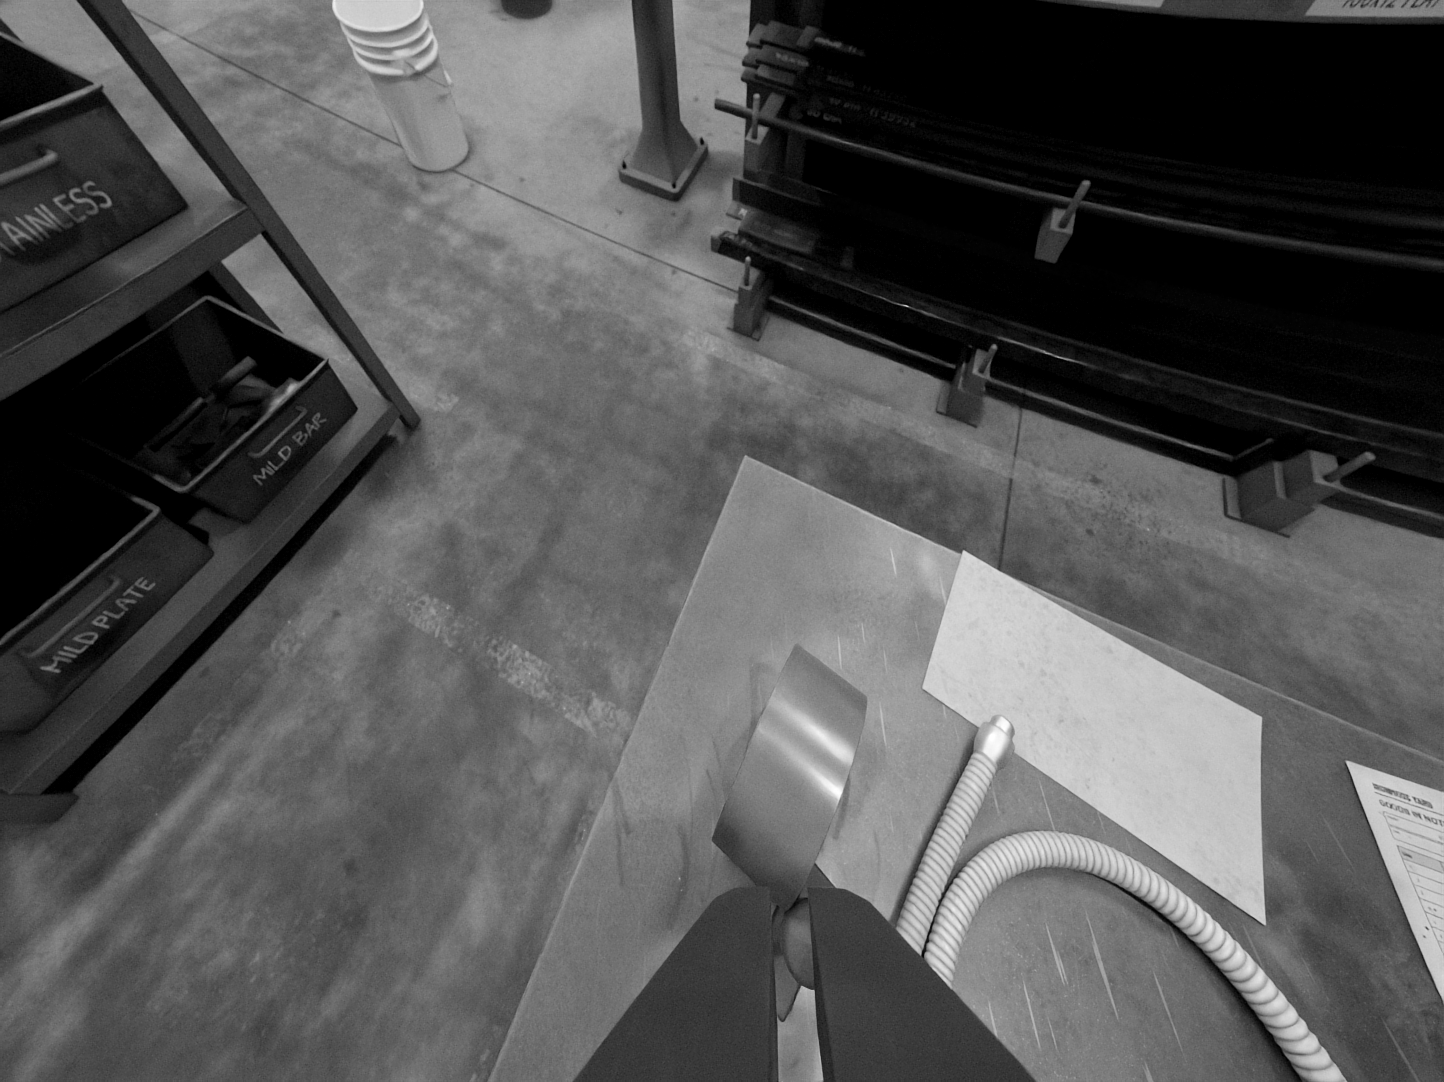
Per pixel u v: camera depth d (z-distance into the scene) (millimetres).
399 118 1992
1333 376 1459
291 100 2279
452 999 983
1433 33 1231
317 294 1220
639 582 1353
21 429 1269
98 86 931
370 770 1148
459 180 2110
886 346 1756
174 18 2469
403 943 1018
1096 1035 277
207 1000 994
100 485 1168
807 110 1327
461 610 1311
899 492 1494
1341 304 1484
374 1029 968
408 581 1344
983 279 1627
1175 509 1480
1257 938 299
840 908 114
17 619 1154
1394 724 1246
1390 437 1317
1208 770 333
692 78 2512
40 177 910
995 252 1674
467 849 1083
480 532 1411
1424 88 1277
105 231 978
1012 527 1448
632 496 1472
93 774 1153
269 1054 960
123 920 1047
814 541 399
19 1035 989
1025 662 359
